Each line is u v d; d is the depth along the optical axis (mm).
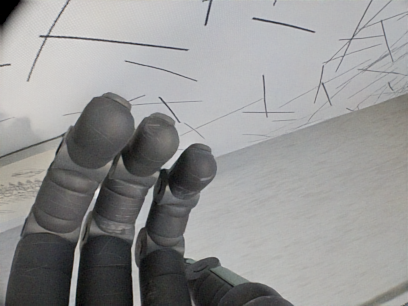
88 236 74
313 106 302
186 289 78
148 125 66
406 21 171
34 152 167
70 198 61
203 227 423
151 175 79
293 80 218
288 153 446
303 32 155
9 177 181
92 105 52
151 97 171
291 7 129
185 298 74
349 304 383
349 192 426
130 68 136
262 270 403
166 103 185
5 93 113
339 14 146
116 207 76
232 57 158
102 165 63
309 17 141
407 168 430
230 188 436
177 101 188
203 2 109
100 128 51
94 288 62
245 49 154
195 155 74
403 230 405
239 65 169
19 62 100
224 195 434
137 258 88
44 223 60
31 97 125
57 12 86
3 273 416
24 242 56
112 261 70
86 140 53
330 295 388
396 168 431
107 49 116
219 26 128
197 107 207
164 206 83
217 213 427
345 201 422
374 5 144
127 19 104
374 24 166
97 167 63
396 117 454
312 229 414
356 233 409
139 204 81
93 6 91
